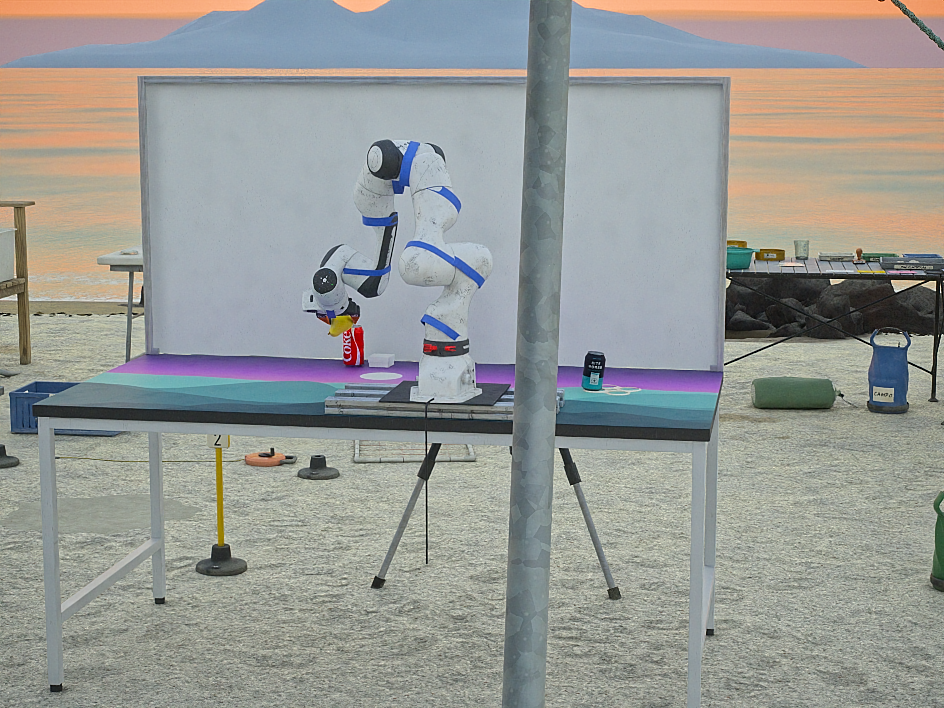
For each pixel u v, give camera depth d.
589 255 5.217
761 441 8.026
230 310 5.447
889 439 8.070
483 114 5.211
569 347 5.271
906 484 7.200
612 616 5.469
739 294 13.315
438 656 5.098
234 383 4.987
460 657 5.089
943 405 8.881
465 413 4.477
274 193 5.368
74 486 7.160
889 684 4.868
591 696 4.774
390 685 4.859
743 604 5.592
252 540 6.345
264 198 5.378
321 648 5.167
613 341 5.252
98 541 6.331
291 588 5.761
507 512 6.745
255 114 5.343
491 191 5.239
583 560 6.090
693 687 4.482
